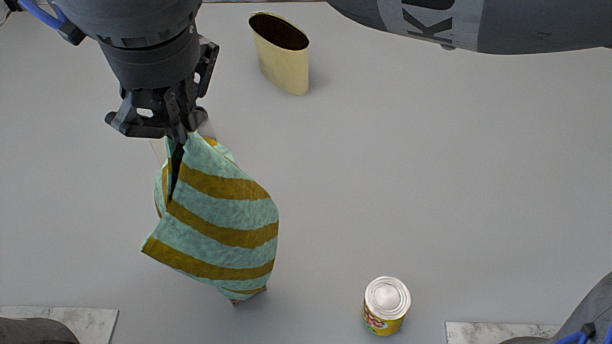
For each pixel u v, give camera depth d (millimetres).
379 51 1232
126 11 256
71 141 1090
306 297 836
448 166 996
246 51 1258
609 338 401
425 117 1084
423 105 1107
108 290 861
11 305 843
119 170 1031
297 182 989
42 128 1119
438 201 944
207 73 429
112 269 887
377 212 935
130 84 345
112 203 978
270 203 646
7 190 1012
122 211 965
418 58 1209
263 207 623
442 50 1223
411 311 812
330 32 1290
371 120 1086
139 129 383
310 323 807
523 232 893
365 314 763
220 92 1166
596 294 464
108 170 1032
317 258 881
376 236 903
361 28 1295
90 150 1070
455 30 140
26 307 839
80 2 249
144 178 1014
